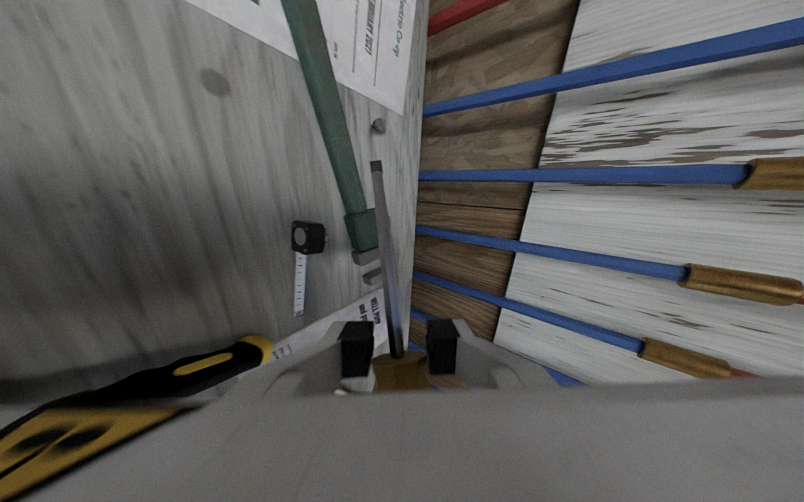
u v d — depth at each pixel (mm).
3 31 102
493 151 362
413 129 305
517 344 407
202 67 149
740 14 193
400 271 376
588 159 279
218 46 151
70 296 136
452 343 74
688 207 239
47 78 112
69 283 135
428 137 426
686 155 231
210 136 161
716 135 217
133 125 135
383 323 377
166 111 143
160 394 141
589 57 255
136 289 156
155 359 174
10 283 121
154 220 153
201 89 151
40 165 117
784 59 186
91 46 118
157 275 162
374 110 253
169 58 138
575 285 325
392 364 75
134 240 149
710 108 215
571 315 339
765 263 219
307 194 224
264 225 204
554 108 286
